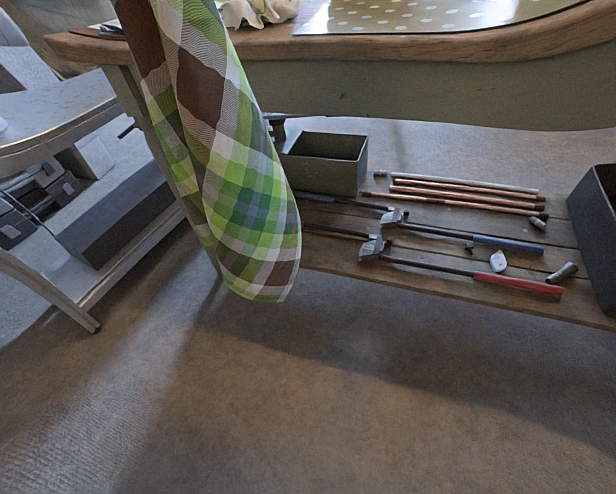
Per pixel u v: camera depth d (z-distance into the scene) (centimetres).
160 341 107.9
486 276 85.7
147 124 76.5
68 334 113.9
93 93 96.5
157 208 126.5
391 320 102.9
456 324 99.4
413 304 105.7
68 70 316.2
